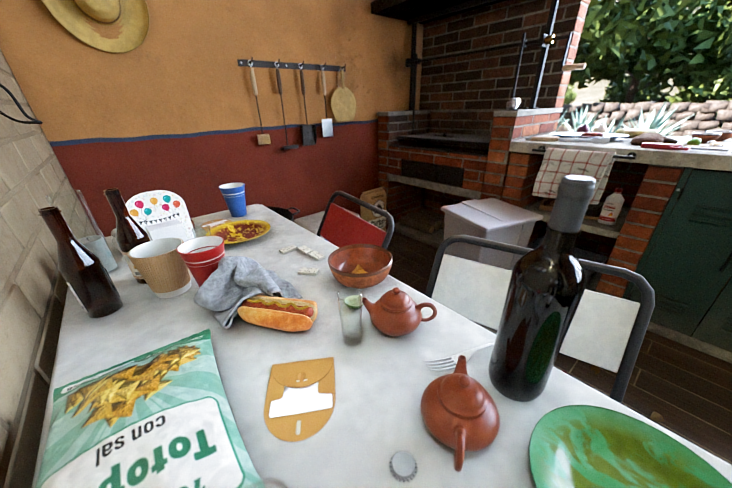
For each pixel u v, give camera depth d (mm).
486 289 711
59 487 273
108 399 345
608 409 360
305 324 503
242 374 448
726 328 1285
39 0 1187
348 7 2008
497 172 1832
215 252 595
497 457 334
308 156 2203
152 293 656
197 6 1504
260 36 1731
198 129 1692
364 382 429
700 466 304
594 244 2045
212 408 348
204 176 1796
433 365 453
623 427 343
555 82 1884
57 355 496
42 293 627
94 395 357
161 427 313
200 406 346
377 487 311
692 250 1288
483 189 1943
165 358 413
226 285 587
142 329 548
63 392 387
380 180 2704
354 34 2104
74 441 310
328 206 1223
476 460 331
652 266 1411
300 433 364
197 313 587
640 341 557
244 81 1758
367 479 318
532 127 1821
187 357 418
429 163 2211
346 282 610
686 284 1339
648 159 1277
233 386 429
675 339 1446
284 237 920
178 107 1597
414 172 2359
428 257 2319
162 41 1465
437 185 2220
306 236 922
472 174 1968
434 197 2948
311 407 394
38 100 1275
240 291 604
